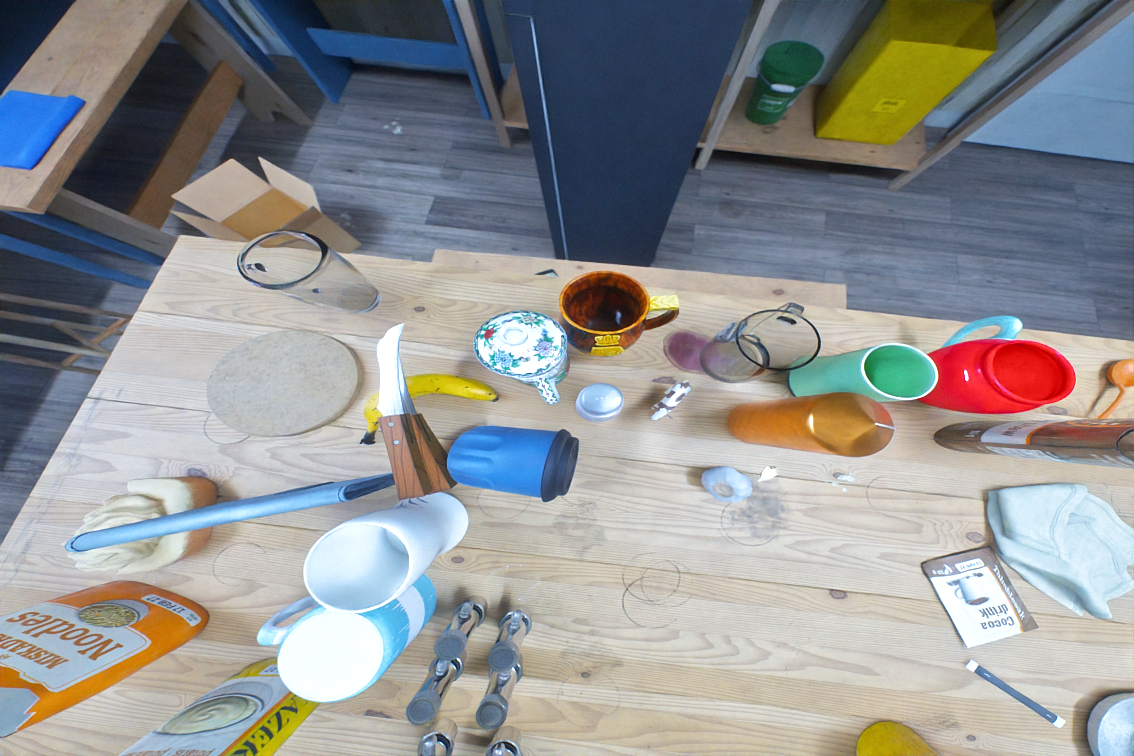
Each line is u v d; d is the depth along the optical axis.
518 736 0.274
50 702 0.205
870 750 0.270
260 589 0.300
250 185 1.018
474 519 0.318
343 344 0.350
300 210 1.163
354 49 1.234
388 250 1.205
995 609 0.301
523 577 0.307
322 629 0.236
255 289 0.369
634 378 0.354
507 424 0.340
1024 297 1.218
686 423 0.344
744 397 0.352
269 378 0.333
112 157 1.273
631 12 0.449
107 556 0.256
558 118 0.616
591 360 0.358
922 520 0.327
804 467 0.336
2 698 0.216
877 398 0.268
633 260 1.123
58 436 1.026
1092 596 0.289
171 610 0.280
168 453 0.325
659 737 0.280
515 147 1.327
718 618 0.302
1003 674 0.297
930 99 1.042
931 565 0.314
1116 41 1.010
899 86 1.016
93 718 0.275
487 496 0.323
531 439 0.263
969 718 0.288
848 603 0.308
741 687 0.290
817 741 0.282
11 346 1.090
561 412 0.344
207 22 0.987
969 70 0.954
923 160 1.178
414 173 1.287
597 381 0.352
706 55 0.493
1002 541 0.313
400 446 0.274
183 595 0.297
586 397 0.238
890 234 1.269
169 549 0.278
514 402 0.345
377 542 0.269
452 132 1.338
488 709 0.237
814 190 1.310
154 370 0.345
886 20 0.941
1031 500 0.314
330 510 0.317
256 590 0.299
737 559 0.314
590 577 0.308
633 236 0.980
